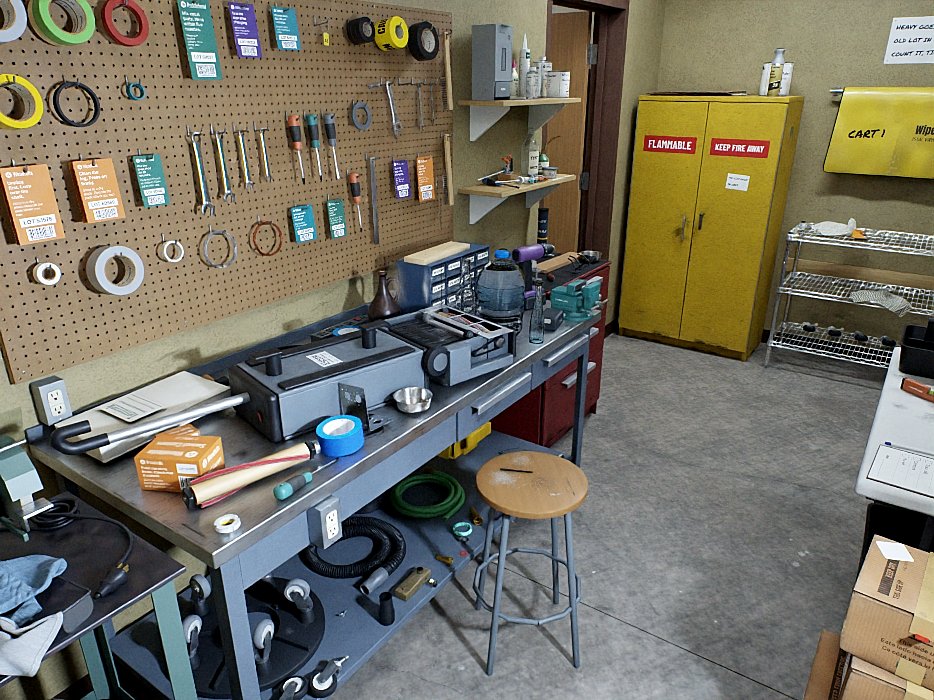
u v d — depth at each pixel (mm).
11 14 1406
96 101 1608
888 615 1439
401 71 2510
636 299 4751
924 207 4017
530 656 2186
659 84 4664
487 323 2188
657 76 4640
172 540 1398
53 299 1667
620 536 2761
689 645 2228
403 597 2133
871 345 4411
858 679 1484
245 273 2126
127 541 1349
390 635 2030
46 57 1541
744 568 2580
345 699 2034
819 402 3910
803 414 3770
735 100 3997
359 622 2055
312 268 2356
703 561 2617
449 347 1974
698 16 4394
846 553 2662
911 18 3780
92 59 1622
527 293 2682
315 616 2041
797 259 4456
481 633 2276
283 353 1898
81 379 1793
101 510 1922
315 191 2291
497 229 3354
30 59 1516
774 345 4295
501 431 3330
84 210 1640
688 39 4470
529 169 3303
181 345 2021
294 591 1974
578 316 2599
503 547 1982
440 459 2940
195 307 2004
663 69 4618
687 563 2606
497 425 3333
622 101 4253
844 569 2575
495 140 3169
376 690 2064
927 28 3753
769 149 3973
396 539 2365
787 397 3972
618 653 2197
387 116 2500
